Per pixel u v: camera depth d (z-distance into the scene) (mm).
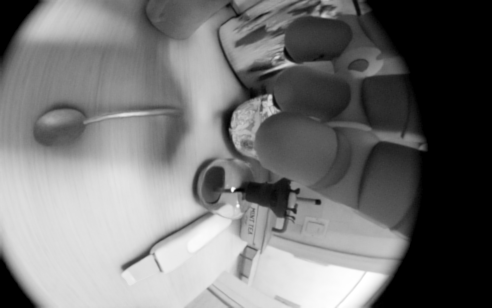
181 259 107
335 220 217
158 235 108
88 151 68
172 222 121
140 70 93
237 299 601
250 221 215
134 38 82
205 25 159
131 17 73
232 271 2109
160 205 112
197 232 124
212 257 172
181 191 131
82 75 58
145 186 102
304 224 292
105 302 52
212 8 75
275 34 121
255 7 113
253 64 184
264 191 100
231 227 211
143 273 82
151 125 106
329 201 237
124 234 84
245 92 256
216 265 182
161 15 73
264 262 1963
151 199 106
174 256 101
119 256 77
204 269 158
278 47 135
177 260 103
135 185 96
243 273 2398
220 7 76
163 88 113
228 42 175
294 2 70
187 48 133
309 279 1168
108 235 74
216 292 705
